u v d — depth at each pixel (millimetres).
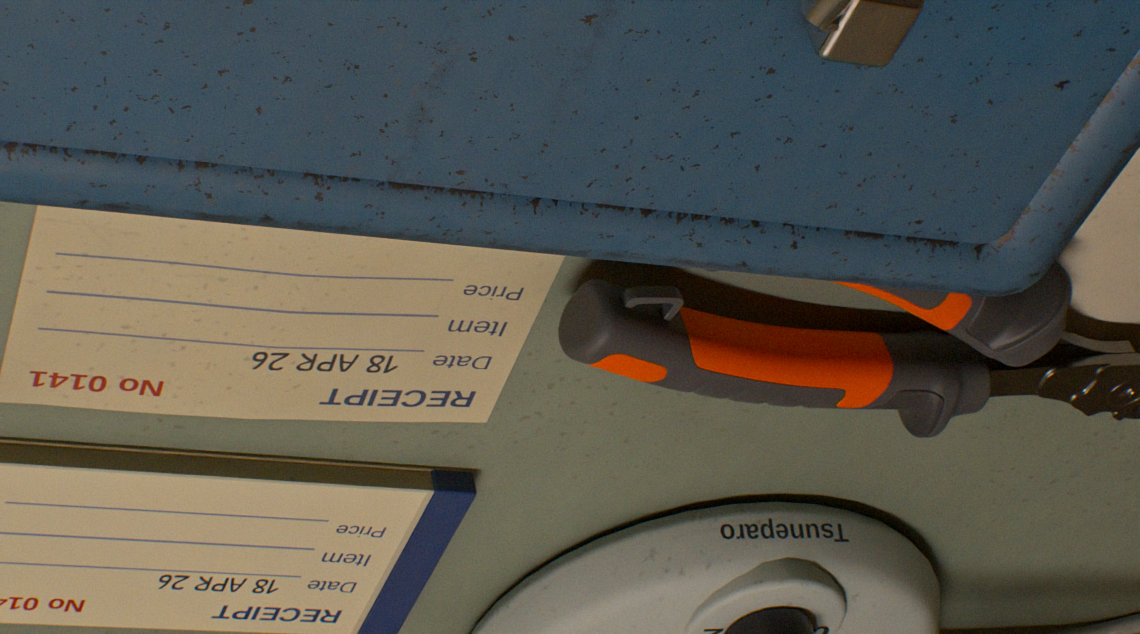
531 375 583
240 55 358
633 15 368
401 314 552
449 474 606
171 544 597
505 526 634
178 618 625
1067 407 641
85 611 613
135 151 370
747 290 573
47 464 562
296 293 537
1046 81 399
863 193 413
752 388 565
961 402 592
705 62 379
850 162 406
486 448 604
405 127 378
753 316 582
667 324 548
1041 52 393
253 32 355
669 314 547
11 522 576
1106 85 403
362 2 354
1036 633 740
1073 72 398
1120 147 414
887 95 394
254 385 561
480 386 582
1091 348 603
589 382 590
